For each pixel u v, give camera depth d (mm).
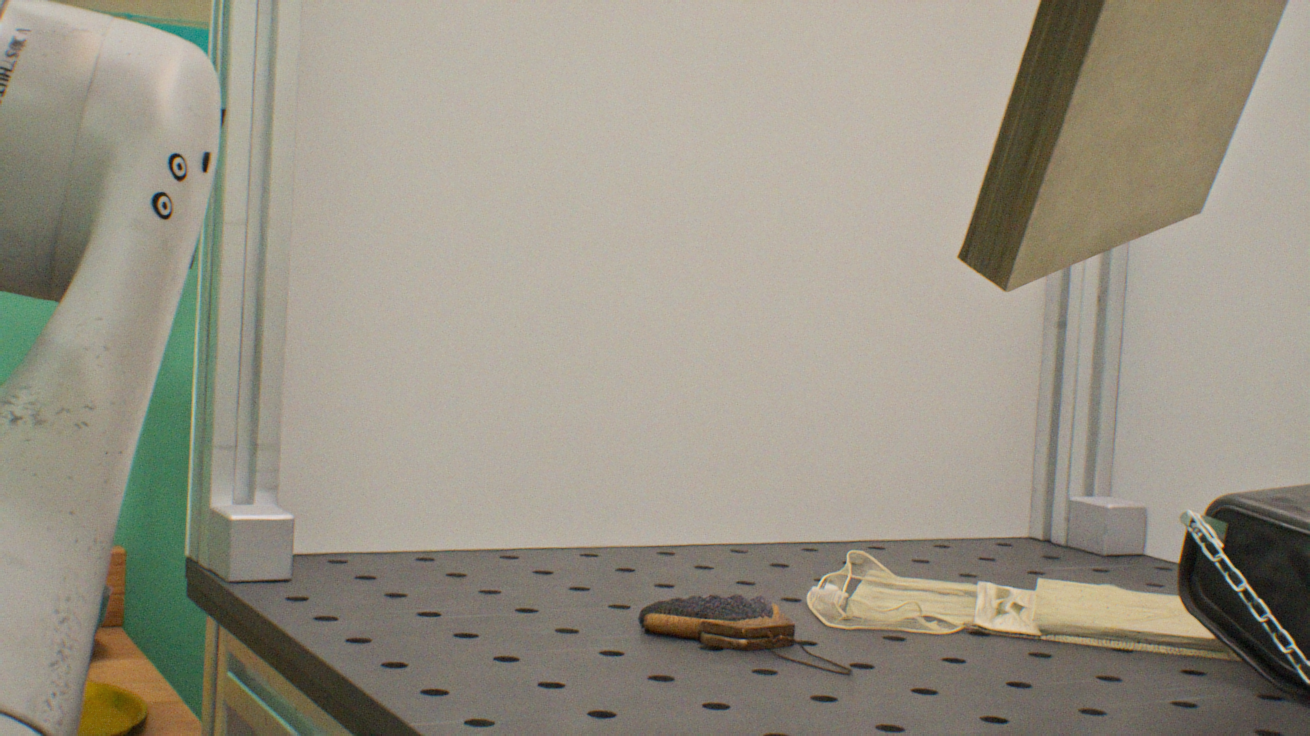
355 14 1064
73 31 549
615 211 1151
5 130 530
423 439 1103
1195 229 1240
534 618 931
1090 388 1301
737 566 1125
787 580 1087
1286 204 1169
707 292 1187
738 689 805
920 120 1254
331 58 1059
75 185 536
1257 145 1192
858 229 1237
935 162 1262
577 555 1130
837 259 1231
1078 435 1288
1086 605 996
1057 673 877
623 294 1158
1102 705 816
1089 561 1231
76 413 494
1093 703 819
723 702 779
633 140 1153
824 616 983
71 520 483
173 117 547
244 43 995
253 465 1017
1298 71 1163
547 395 1139
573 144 1135
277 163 1009
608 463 1163
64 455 486
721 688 805
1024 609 1014
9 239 541
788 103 1204
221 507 1000
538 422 1138
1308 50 1157
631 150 1153
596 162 1143
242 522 974
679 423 1184
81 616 483
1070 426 1286
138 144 538
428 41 1086
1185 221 1248
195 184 556
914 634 949
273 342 1015
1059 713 797
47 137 533
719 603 928
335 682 795
